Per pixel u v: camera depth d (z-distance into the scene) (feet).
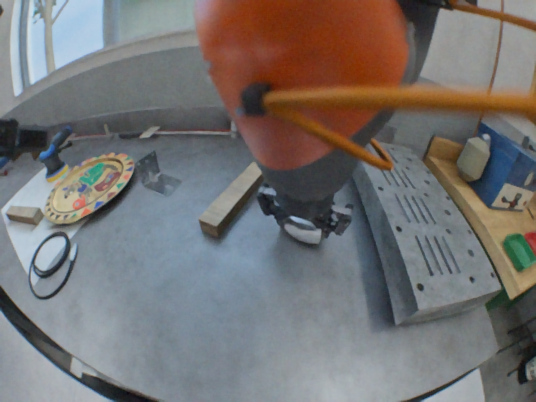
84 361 0.473
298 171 0.483
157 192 1.418
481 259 0.774
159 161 1.764
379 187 1.213
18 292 0.512
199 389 0.558
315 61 0.227
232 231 1.223
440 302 0.622
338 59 0.227
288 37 0.201
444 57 1.636
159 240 1.108
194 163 1.765
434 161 2.320
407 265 0.772
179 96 2.150
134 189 1.434
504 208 1.606
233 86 0.300
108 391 1.352
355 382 0.613
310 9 0.175
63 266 0.808
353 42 0.211
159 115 2.198
